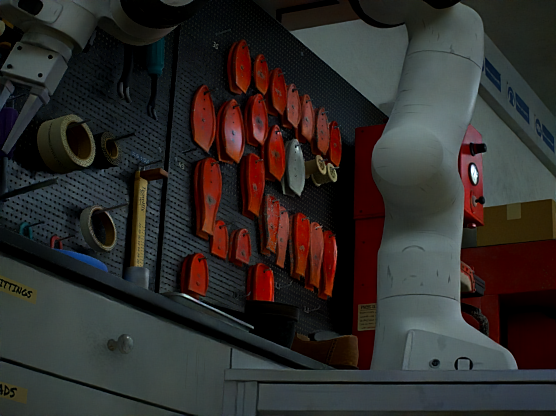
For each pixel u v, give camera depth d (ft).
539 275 13.405
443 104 5.868
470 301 13.652
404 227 5.929
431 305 5.570
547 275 13.365
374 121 12.243
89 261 5.575
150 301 5.635
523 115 17.266
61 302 5.085
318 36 11.600
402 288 5.617
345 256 11.255
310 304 10.528
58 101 7.793
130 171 8.410
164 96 8.907
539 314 13.993
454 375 4.939
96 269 5.305
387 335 5.578
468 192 10.964
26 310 4.880
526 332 13.990
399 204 5.794
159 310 5.752
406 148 5.575
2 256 4.795
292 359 6.763
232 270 9.443
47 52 5.416
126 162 8.381
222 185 9.474
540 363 13.798
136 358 5.502
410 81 5.982
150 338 5.620
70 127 7.670
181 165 8.993
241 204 9.695
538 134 17.829
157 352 5.654
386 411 4.935
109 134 8.099
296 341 7.645
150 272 8.467
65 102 7.857
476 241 14.805
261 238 9.865
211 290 9.137
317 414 5.048
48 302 5.009
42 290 4.986
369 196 11.175
